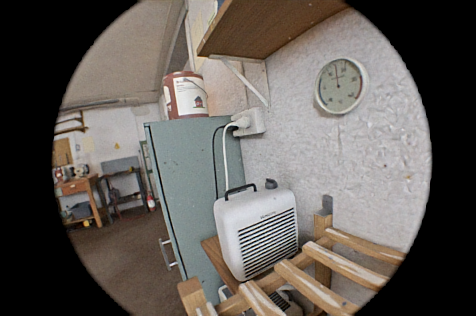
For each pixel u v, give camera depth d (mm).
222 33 327
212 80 850
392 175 271
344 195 364
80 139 2735
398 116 245
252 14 277
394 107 247
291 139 472
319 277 419
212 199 673
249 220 386
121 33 1117
